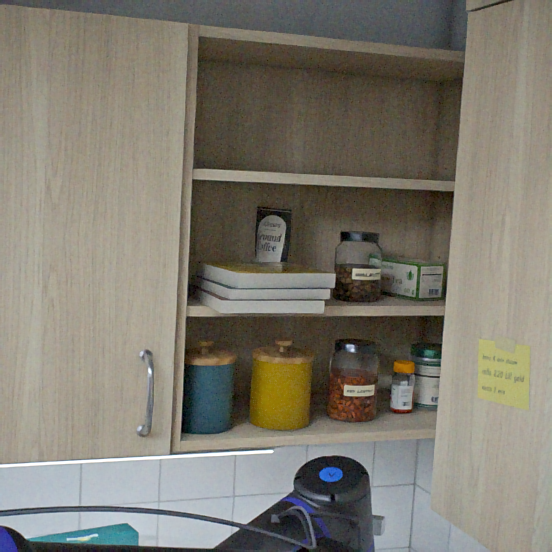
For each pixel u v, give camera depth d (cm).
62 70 137.3
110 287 143.7
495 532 115.7
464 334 123.0
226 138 178.7
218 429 158.1
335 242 188.9
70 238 140.8
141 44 140.5
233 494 190.4
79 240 141.3
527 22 110.7
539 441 107.5
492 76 117.6
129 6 171.7
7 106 135.5
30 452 143.0
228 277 149.5
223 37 146.5
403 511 203.7
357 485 122.0
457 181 125.2
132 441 148.0
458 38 190.3
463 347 123.2
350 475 123.9
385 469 200.9
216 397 157.1
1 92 135.0
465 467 122.4
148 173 143.4
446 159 190.2
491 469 116.7
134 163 142.5
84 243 141.6
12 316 139.5
